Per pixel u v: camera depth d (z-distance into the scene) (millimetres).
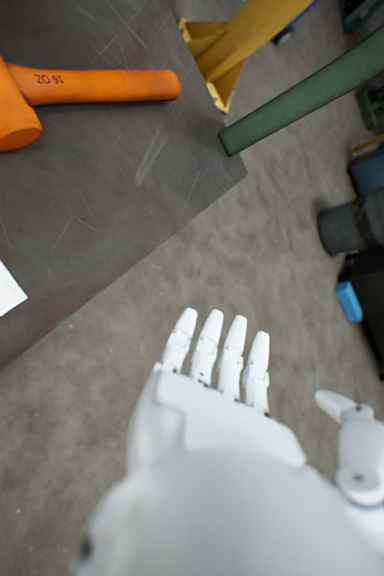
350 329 3205
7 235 258
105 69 363
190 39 2101
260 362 236
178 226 400
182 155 431
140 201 364
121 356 1337
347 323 3177
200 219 1868
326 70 385
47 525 1034
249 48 1921
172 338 221
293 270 2575
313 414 2374
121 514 74
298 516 55
